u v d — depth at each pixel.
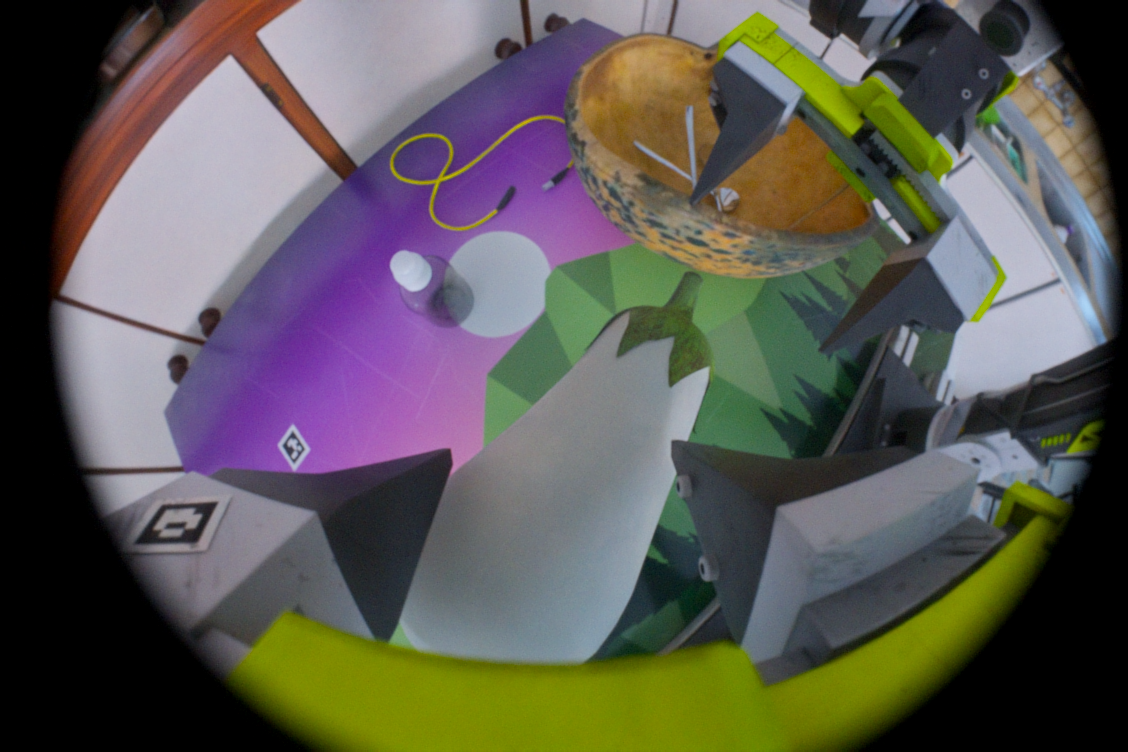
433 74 0.548
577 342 0.393
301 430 0.345
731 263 0.313
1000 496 0.745
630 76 0.382
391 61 0.461
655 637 0.280
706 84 0.405
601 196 0.316
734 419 0.367
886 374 0.336
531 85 0.526
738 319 0.405
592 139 0.291
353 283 0.410
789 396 0.375
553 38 0.575
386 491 0.059
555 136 0.488
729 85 0.131
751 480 0.053
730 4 0.720
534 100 0.514
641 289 0.415
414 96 0.553
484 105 0.510
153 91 0.173
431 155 0.477
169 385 0.389
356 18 0.358
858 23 0.124
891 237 0.453
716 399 0.374
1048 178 0.477
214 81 0.249
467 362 0.383
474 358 0.385
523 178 0.463
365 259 0.421
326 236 0.432
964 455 0.189
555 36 0.577
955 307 0.099
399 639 0.264
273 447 0.333
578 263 0.424
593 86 0.341
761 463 0.062
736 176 0.453
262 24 0.263
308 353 0.378
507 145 0.482
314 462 0.333
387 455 0.344
